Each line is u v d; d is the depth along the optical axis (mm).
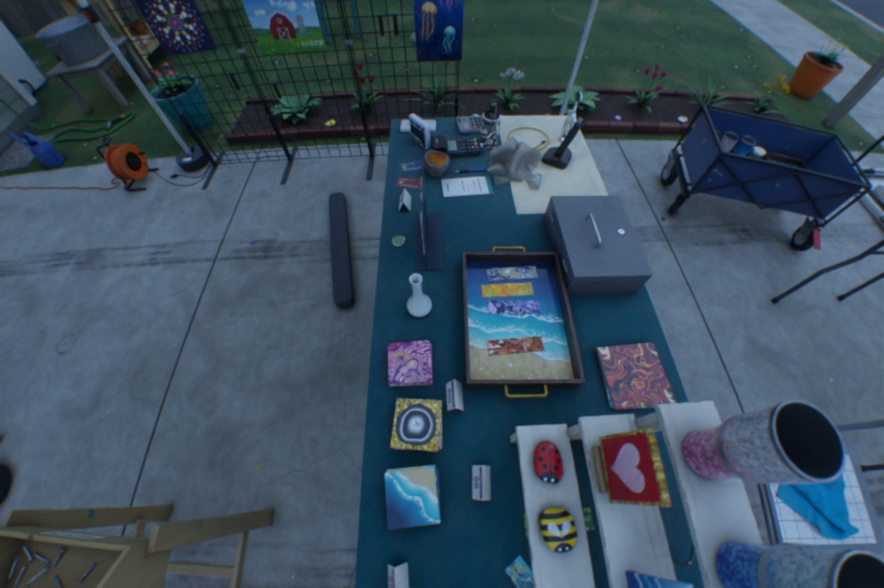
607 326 822
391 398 741
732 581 353
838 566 246
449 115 2518
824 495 818
